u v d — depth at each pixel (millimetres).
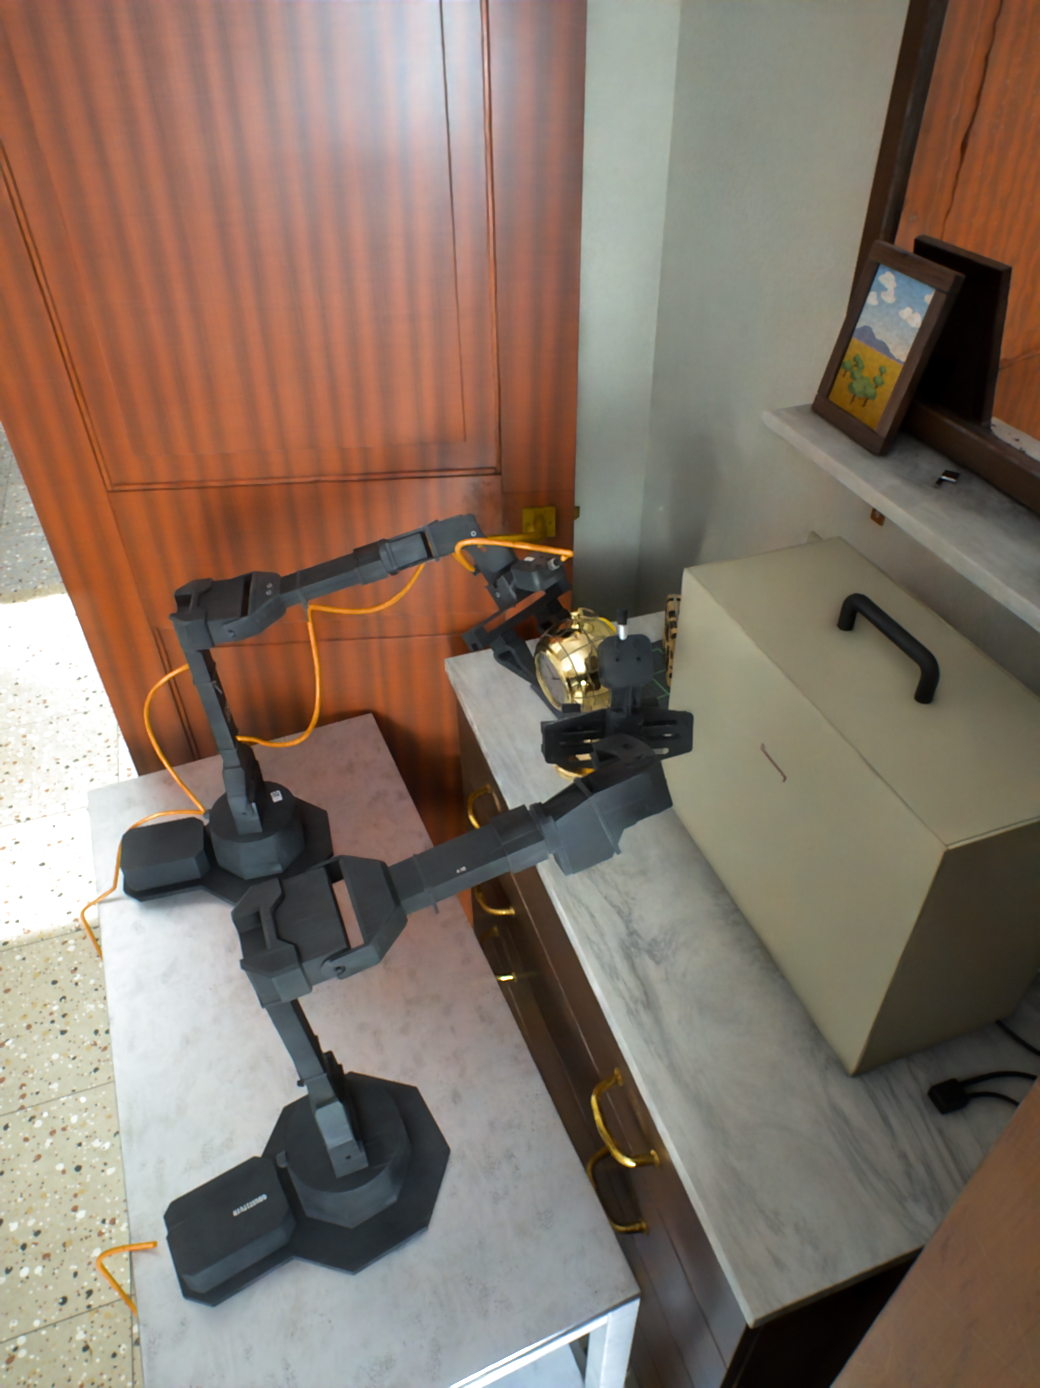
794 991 1002
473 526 1097
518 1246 984
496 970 1731
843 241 1084
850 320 1007
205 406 1294
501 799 1338
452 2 1032
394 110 1088
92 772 2491
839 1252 810
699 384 1474
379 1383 894
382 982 1230
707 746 1070
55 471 1332
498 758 1290
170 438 1319
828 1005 939
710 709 1040
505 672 1436
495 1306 942
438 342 1262
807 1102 912
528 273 1209
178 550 1427
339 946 742
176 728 1651
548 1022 1374
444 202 1154
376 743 1587
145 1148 1068
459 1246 985
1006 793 757
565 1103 1387
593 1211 1010
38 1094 1808
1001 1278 222
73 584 1451
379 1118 1008
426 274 1206
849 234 1072
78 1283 1556
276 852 1338
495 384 1303
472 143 1120
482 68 1070
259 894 783
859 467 965
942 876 736
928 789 762
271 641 1560
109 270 1175
